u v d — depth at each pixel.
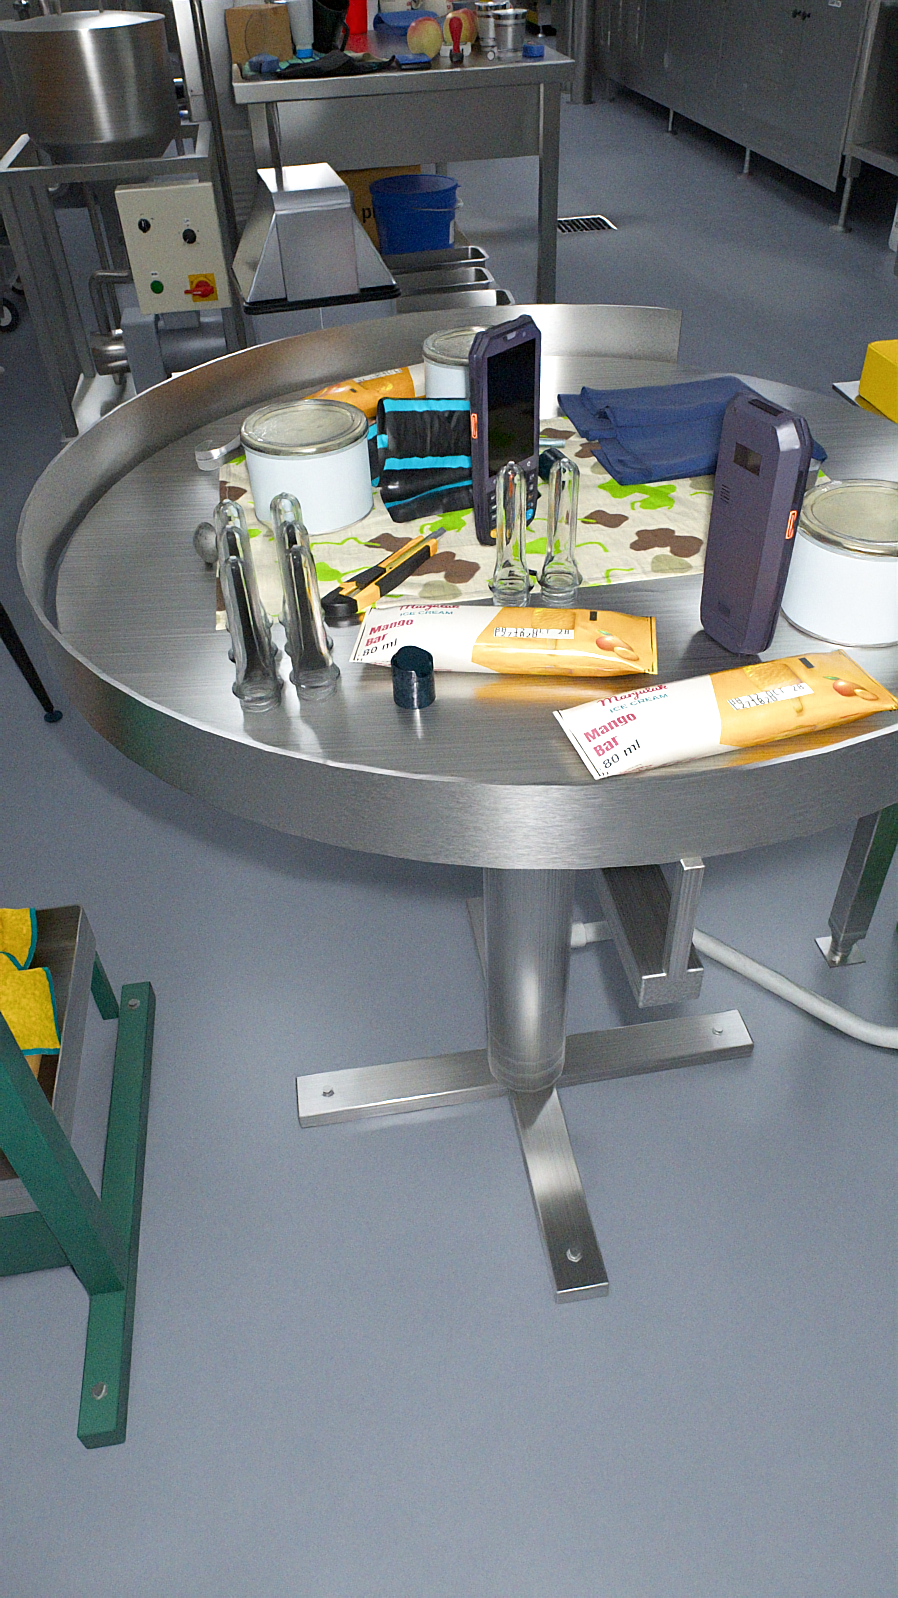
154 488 0.934
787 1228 1.218
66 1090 1.164
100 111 2.283
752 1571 0.975
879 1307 1.148
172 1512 1.029
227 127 3.960
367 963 1.541
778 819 0.569
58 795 1.856
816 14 4.296
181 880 1.685
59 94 2.260
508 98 2.392
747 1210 1.236
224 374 1.045
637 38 6.331
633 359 1.130
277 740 0.652
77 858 1.733
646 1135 1.314
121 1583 0.987
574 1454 1.053
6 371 3.530
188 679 0.706
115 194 2.318
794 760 0.542
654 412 0.973
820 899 1.600
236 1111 1.363
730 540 0.664
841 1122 1.317
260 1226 1.245
